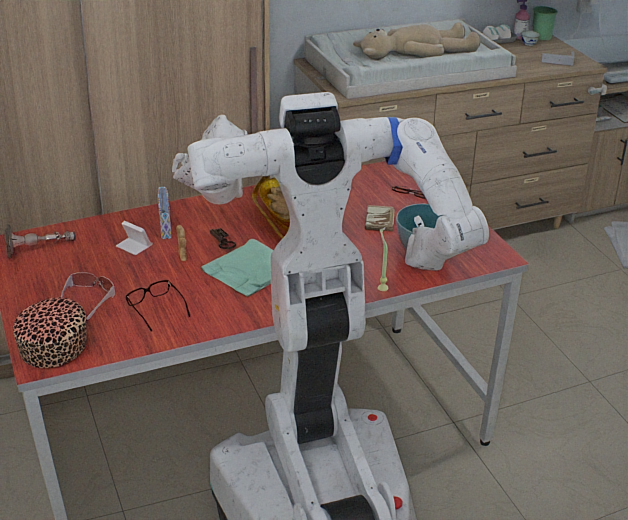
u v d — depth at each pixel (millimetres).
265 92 3208
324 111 2113
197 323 2534
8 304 2578
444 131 3824
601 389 3503
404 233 2742
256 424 3314
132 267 2748
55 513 2600
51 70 2909
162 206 2860
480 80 3766
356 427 2778
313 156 2134
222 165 2049
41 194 3131
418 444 3249
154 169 3215
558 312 3909
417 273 2758
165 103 3096
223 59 3091
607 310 3928
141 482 3060
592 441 3267
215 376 3523
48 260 2767
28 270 2721
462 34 3930
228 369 3559
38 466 3096
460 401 3439
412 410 3394
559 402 3440
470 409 3403
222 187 2139
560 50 4118
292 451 2504
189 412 3354
